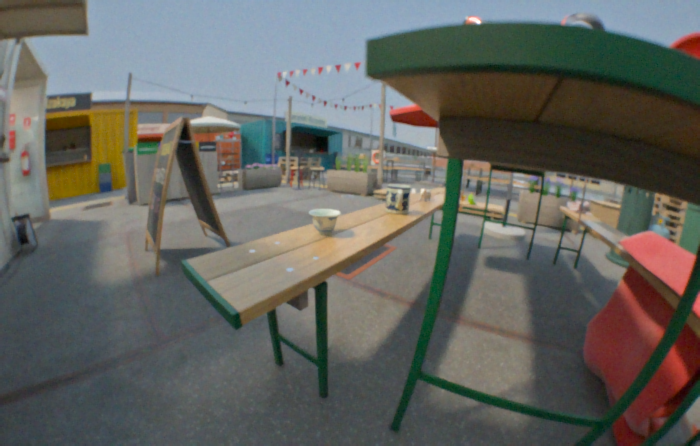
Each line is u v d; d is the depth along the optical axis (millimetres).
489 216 3174
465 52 100
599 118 110
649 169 107
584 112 113
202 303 976
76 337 494
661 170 96
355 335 878
